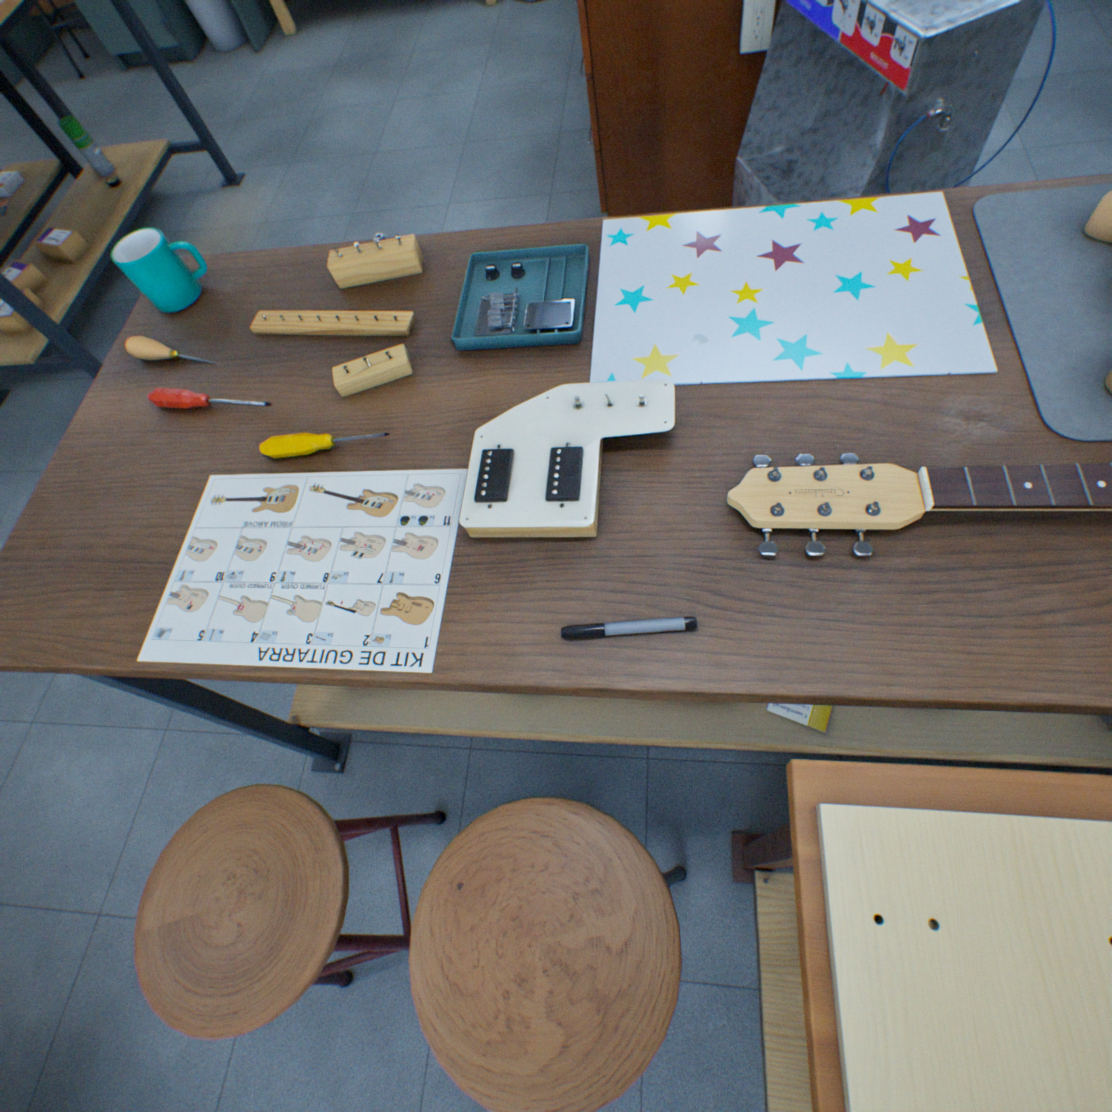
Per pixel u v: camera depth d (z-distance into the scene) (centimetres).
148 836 146.0
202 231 260.5
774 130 160.0
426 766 144.3
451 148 261.5
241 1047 123.8
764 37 157.4
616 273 86.6
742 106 175.8
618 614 63.8
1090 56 227.5
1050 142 209.9
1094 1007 43.4
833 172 149.2
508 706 128.8
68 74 353.7
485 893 70.8
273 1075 120.9
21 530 81.3
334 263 91.1
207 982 80.6
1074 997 43.8
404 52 307.4
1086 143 207.2
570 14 300.3
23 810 153.6
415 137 269.7
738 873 124.9
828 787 53.7
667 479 70.4
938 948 46.1
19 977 135.9
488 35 302.7
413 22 321.0
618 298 84.3
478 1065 63.6
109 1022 129.3
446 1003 66.5
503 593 66.8
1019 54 114.7
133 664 69.4
